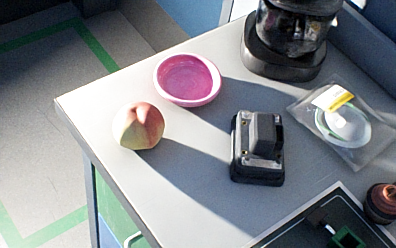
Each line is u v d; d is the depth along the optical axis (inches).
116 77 38.86
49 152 75.37
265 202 34.06
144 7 85.28
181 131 36.64
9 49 86.02
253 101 39.03
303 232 33.08
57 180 72.86
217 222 32.81
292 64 39.36
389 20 39.67
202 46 41.82
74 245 67.61
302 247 32.46
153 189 33.67
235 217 33.17
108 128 36.07
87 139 35.35
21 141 75.91
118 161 34.60
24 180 72.27
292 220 33.50
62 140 76.83
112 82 38.53
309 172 35.85
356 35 41.32
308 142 37.37
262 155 34.39
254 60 39.72
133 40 90.55
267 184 34.68
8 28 88.79
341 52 43.25
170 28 81.13
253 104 38.86
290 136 37.50
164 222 32.39
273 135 33.78
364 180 35.99
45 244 67.23
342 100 37.63
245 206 33.72
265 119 34.47
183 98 37.98
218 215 33.11
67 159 75.03
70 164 74.61
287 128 37.90
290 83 40.55
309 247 32.52
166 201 33.27
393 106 40.39
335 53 43.13
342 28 42.21
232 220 33.02
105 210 42.78
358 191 35.40
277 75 40.13
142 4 85.41
